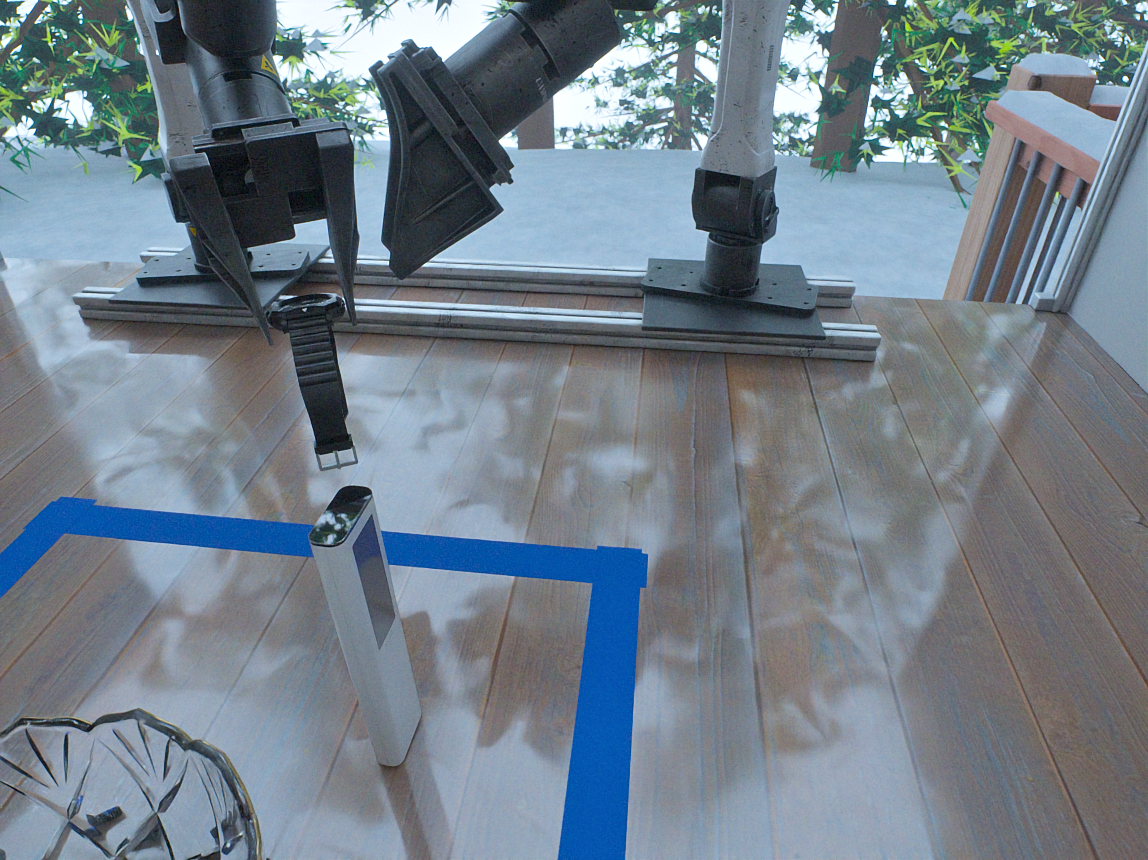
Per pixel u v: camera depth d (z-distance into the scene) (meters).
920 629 0.489
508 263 0.939
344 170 0.447
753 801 0.393
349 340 0.830
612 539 0.562
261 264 0.898
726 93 0.693
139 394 0.736
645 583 0.524
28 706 0.438
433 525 0.575
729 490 0.610
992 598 0.511
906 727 0.429
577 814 0.387
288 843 0.374
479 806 0.391
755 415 0.703
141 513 0.585
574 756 0.414
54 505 0.593
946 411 0.709
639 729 0.429
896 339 0.832
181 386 0.748
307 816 0.385
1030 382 0.754
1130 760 0.409
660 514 0.586
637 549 0.552
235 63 0.461
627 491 0.609
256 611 0.502
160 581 0.525
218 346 0.819
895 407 0.715
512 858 0.368
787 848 0.372
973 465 0.638
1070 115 1.344
